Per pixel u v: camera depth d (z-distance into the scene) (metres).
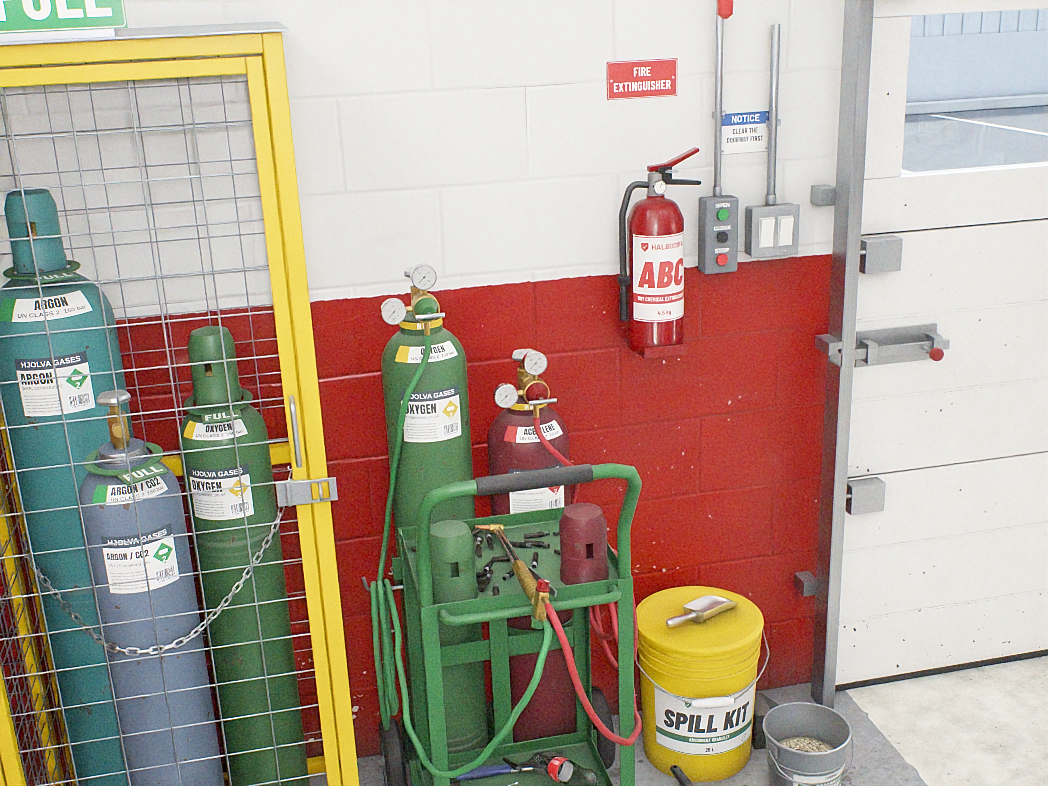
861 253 2.655
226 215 2.419
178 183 2.379
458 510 2.468
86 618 2.288
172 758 2.185
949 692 3.063
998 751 2.824
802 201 2.689
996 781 2.721
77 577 2.258
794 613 3.050
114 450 2.049
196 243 2.424
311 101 2.385
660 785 2.756
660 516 2.871
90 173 2.336
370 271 2.522
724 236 2.614
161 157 2.356
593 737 2.683
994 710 2.981
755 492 2.908
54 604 2.289
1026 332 2.865
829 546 2.865
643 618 2.767
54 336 2.108
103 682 2.338
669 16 2.489
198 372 2.289
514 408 2.475
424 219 2.512
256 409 2.564
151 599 2.003
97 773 2.410
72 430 2.168
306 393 1.934
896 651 3.091
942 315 2.799
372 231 2.496
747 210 2.649
